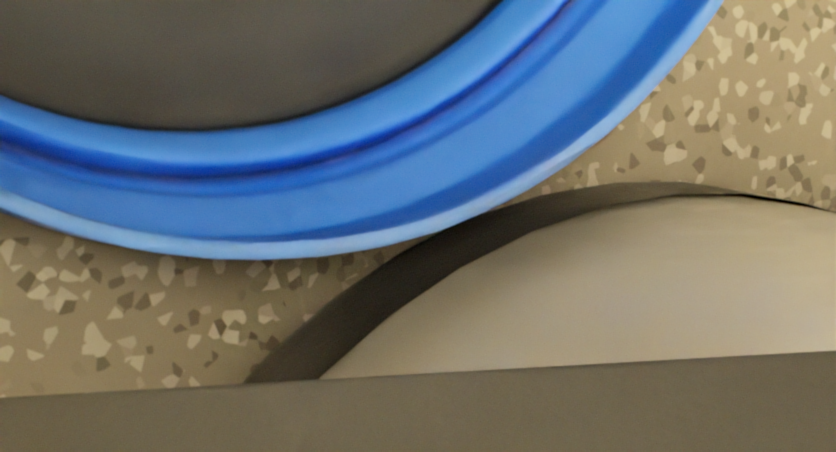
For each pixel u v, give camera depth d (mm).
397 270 319
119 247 303
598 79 318
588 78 318
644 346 270
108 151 287
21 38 287
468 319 296
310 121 308
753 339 262
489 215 329
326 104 314
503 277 304
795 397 84
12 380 298
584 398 85
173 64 300
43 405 84
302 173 307
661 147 355
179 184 296
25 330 298
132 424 83
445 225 294
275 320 320
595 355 273
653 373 86
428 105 314
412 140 315
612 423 83
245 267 315
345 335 307
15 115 280
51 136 282
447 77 316
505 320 291
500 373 86
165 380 311
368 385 86
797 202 350
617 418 83
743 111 363
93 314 303
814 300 268
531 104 317
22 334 298
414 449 82
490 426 83
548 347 280
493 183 301
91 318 303
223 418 84
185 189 296
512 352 282
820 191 376
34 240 296
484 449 82
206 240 275
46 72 290
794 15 365
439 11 323
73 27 291
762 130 366
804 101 370
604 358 271
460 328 295
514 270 306
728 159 363
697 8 313
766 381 85
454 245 320
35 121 281
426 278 312
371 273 322
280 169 305
